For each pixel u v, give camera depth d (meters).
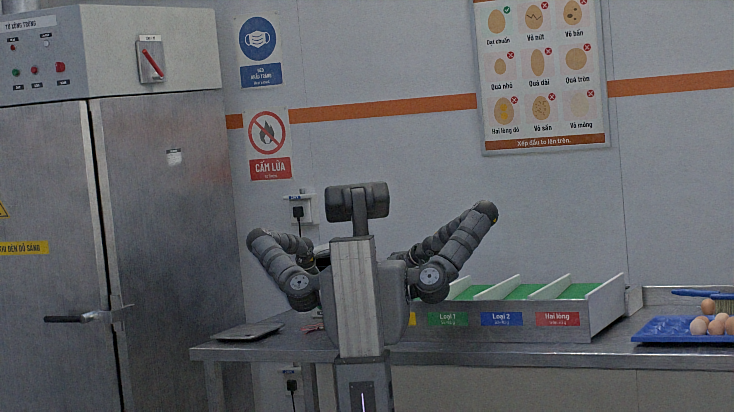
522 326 3.594
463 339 3.683
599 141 4.072
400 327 3.400
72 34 3.956
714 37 3.882
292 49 4.561
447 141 4.329
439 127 4.336
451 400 4.443
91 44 3.973
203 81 4.523
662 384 4.090
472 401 4.406
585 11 4.041
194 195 4.443
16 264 4.179
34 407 4.220
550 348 3.488
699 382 4.034
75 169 4.017
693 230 3.983
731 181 3.911
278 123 4.622
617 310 3.763
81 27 3.938
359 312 3.318
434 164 4.361
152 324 4.194
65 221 4.062
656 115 3.992
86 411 4.119
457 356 3.559
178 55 4.392
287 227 4.662
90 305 4.057
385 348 3.696
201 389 4.432
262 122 4.652
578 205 4.145
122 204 4.079
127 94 4.129
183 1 4.748
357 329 3.324
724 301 3.735
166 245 4.283
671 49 3.946
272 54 4.598
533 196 4.212
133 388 4.090
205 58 4.540
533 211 4.218
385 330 3.407
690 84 3.931
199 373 4.425
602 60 4.031
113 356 4.076
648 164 4.023
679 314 3.798
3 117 4.127
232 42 4.672
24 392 4.232
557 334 3.549
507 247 4.276
